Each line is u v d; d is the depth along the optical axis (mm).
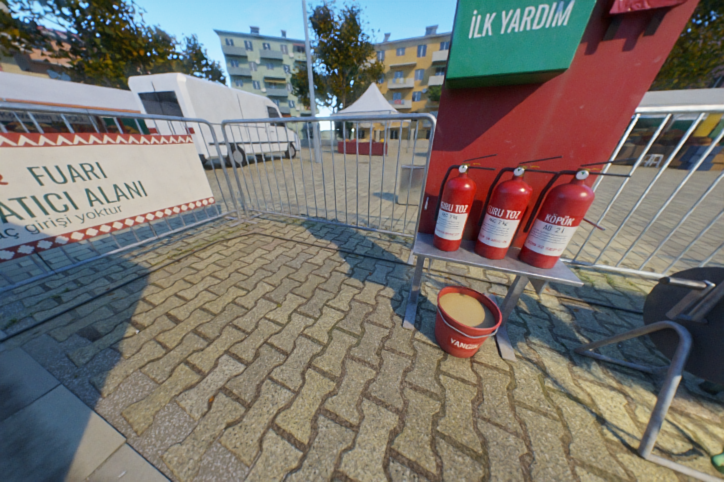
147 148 1543
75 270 1510
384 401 773
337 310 1181
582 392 804
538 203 682
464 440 673
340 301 1242
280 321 1105
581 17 453
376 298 1272
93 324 1077
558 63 495
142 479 593
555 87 603
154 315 1134
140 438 676
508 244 723
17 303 1216
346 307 1199
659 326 649
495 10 493
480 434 689
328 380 837
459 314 893
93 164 1315
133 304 1207
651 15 493
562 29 470
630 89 555
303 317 1130
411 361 913
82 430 691
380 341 1002
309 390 803
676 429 703
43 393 790
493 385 824
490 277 1469
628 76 546
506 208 662
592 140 625
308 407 753
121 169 1434
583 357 933
